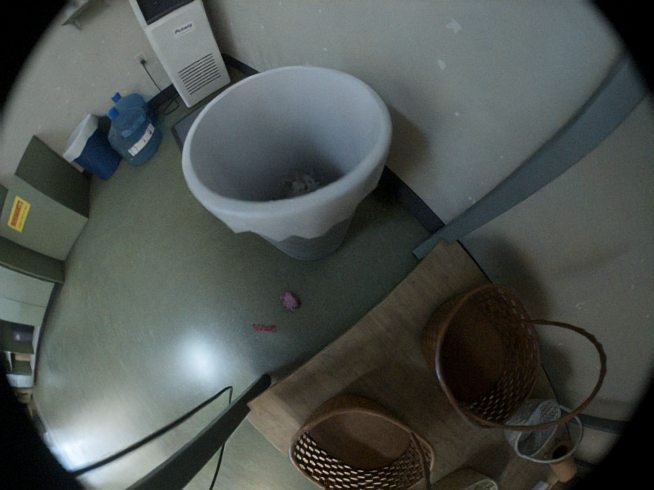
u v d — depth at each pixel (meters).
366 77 0.426
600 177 0.121
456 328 0.388
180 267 0.635
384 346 0.388
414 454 0.271
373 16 0.265
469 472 0.225
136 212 0.707
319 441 0.313
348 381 0.366
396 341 0.390
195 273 0.630
